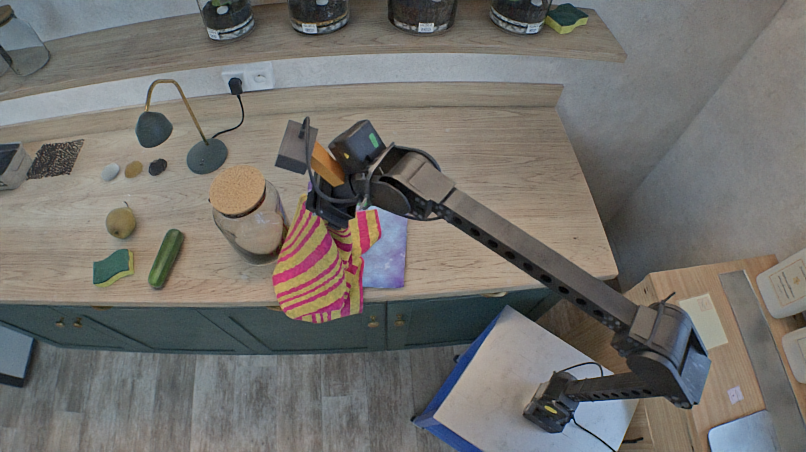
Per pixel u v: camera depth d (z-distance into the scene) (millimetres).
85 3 738
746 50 996
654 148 1438
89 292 811
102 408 1430
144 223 920
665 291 892
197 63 728
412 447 1457
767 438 669
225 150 1036
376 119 1129
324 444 1448
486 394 888
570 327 1743
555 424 790
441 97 1136
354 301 846
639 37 976
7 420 1332
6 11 606
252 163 1032
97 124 1053
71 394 1442
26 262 837
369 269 864
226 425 1457
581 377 908
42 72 716
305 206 687
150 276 803
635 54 1030
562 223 967
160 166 1007
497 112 1167
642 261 1679
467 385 899
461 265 898
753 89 999
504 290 892
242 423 1468
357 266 857
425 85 1092
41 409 1385
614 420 847
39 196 950
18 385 1356
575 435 832
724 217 1174
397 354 1664
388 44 750
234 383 1555
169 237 844
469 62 1050
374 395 1566
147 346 1404
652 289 907
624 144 1407
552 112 1182
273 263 882
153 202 955
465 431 840
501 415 861
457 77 1095
